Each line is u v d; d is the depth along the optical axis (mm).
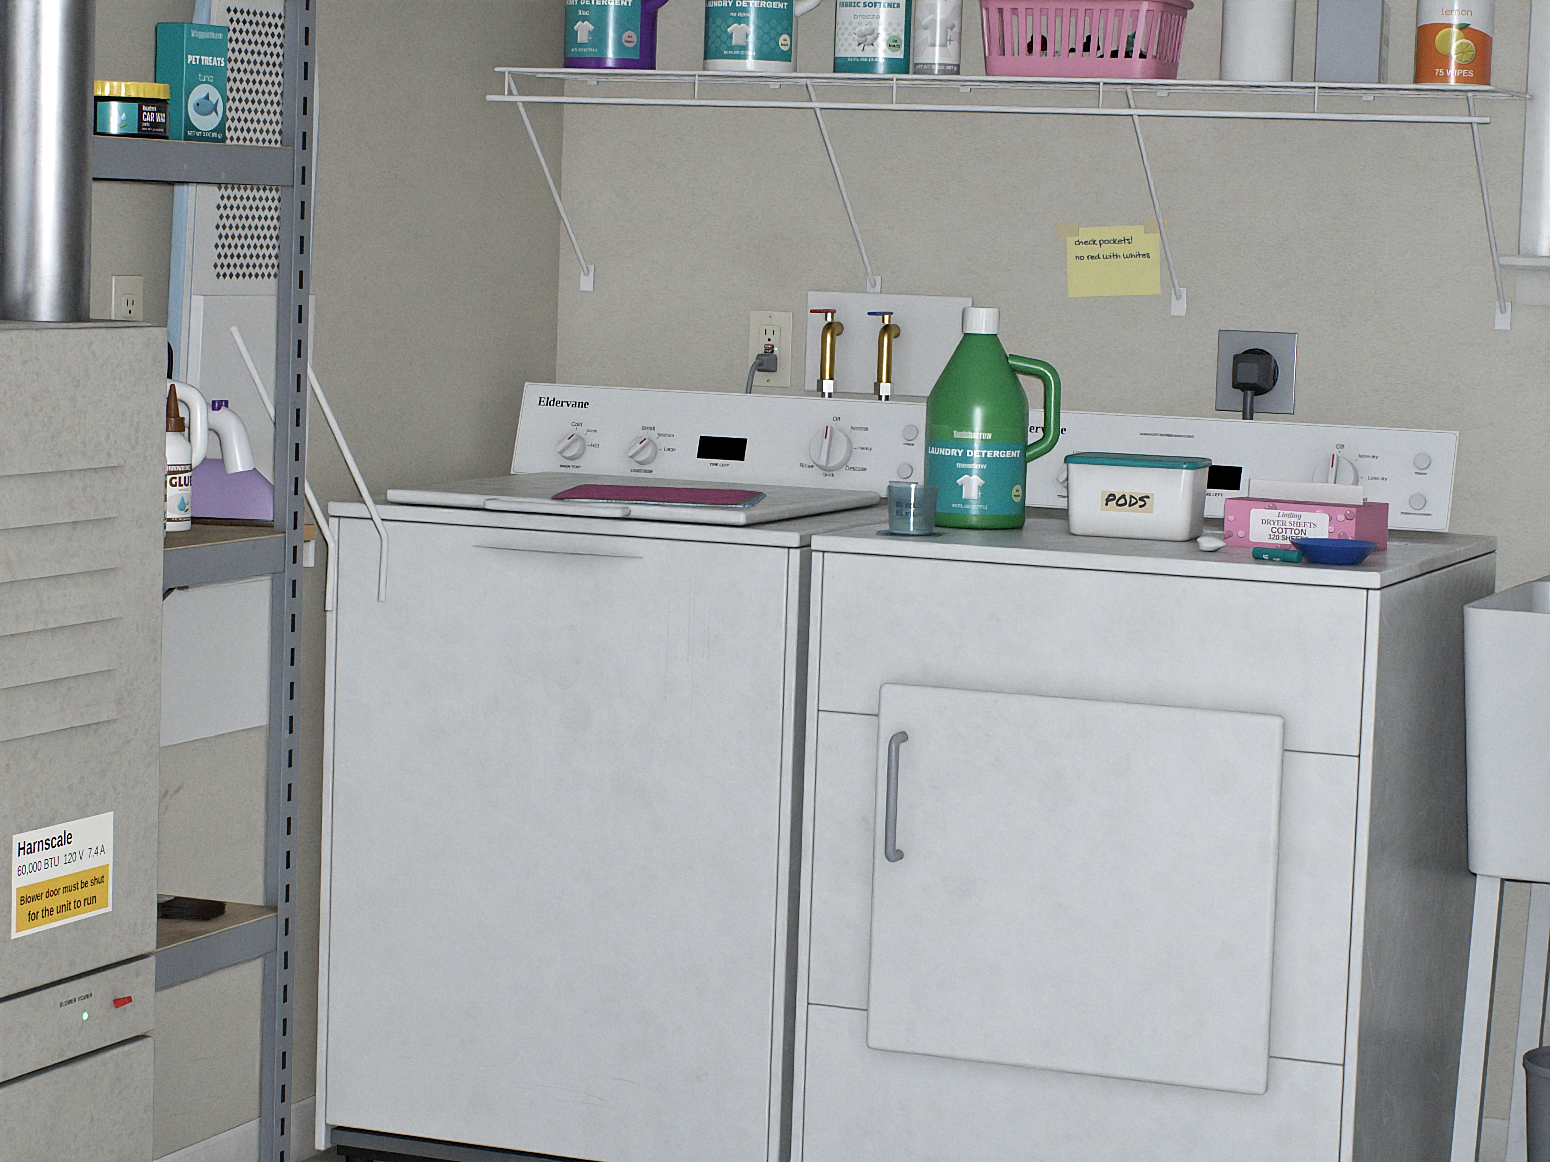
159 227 4739
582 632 4985
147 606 3416
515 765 5037
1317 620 4590
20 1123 3278
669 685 4943
